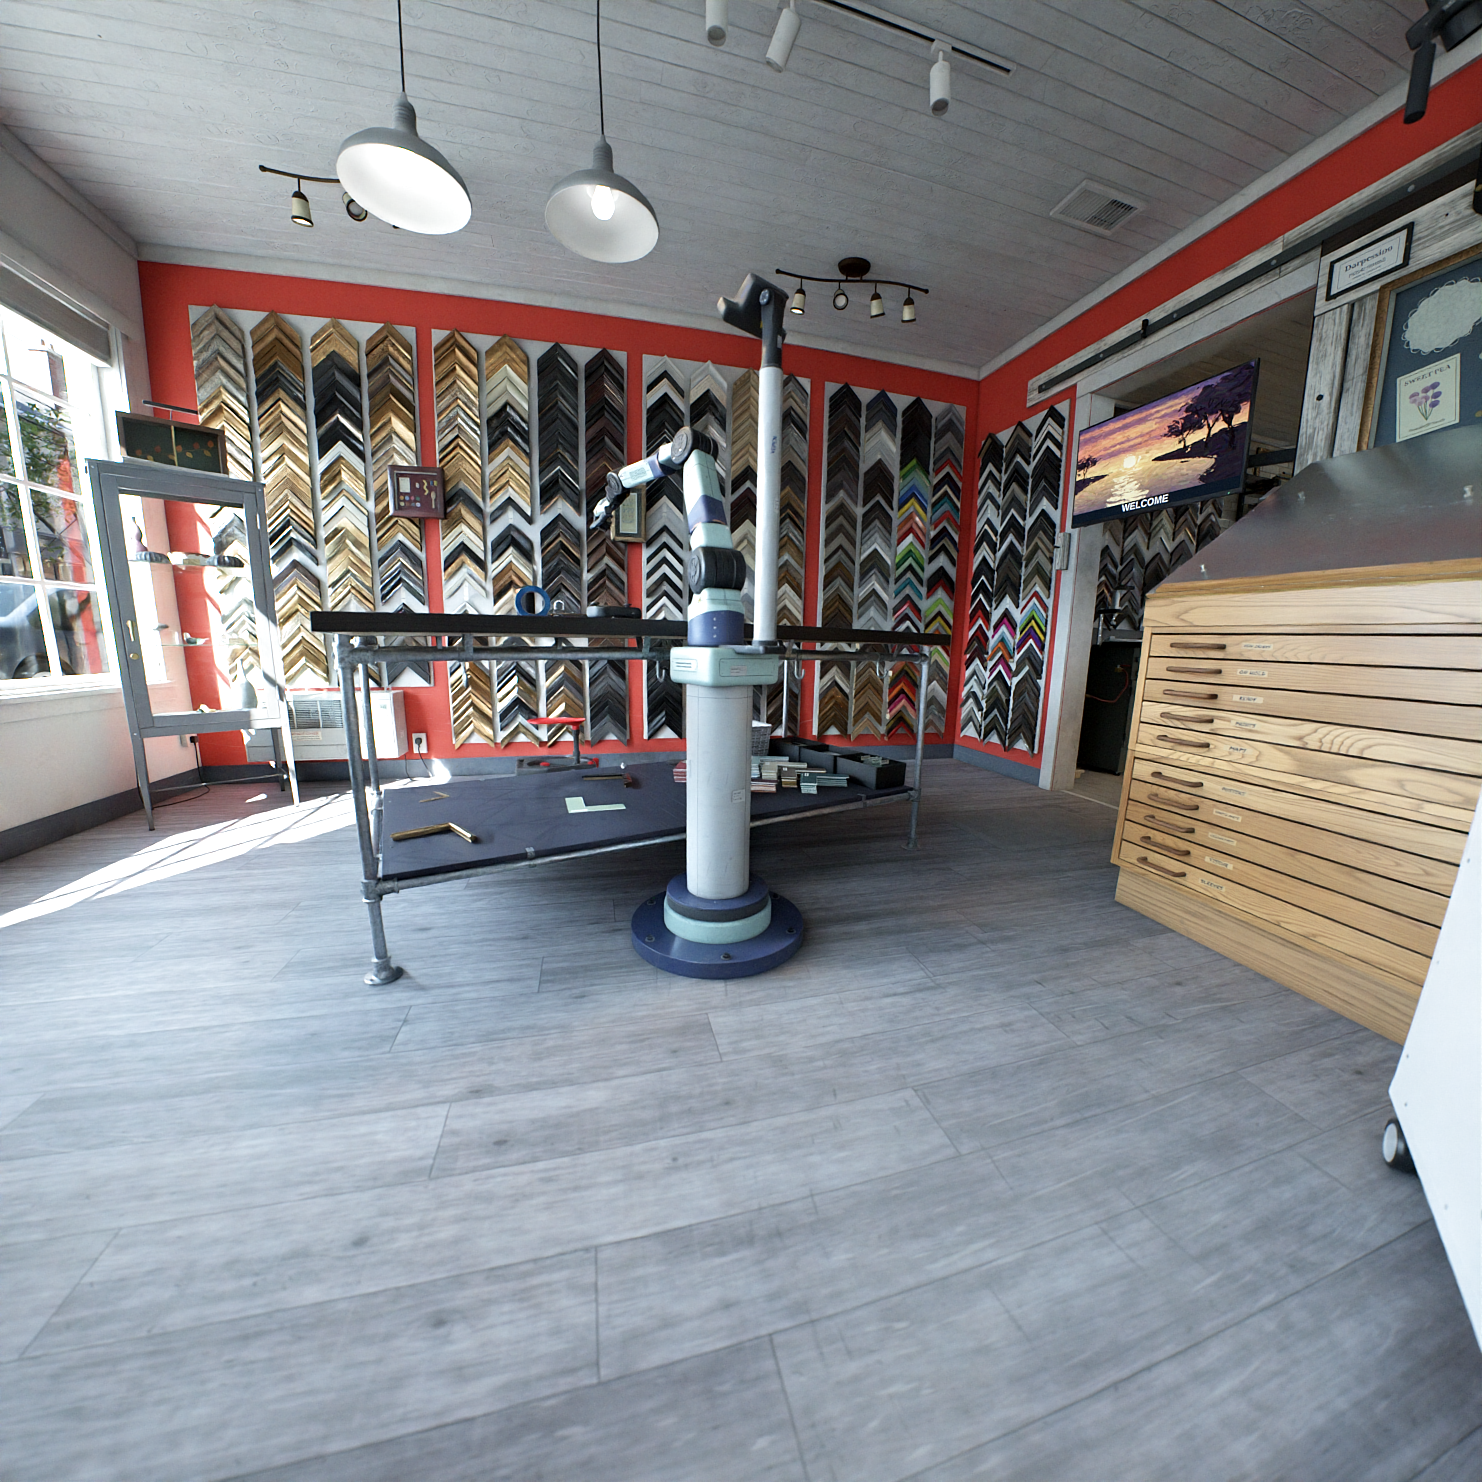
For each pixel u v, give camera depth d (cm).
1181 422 222.8
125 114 179.9
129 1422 51.5
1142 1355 60.3
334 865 196.4
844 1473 51.0
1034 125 186.9
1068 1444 52.9
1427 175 154.4
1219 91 168.7
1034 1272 69.8
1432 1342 59.9
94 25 150.6
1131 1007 126.1
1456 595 99.1
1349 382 178.7
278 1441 51.2
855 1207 79.2
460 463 299.7
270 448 274.7
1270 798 133.6
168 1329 59.6
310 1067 101.7
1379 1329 61.5
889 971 141.5
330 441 280.9
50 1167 77.8
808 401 344.9
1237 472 203.3
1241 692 139.3
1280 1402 55.4
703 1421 54.8
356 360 276.8
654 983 134.4
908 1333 63.1
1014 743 356.0
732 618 139.1
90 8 146.0
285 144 196.4
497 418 300.1
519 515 315.0
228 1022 112.4
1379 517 127.1
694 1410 55.7
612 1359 60.0
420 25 156.6
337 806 266.7
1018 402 339.6
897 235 247.7
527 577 320.5
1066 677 317.2
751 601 358.5
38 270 192.5
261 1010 116.9
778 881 195.8
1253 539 153.5
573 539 323.7
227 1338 59.3
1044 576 325.1
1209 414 211.5
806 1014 124.1
